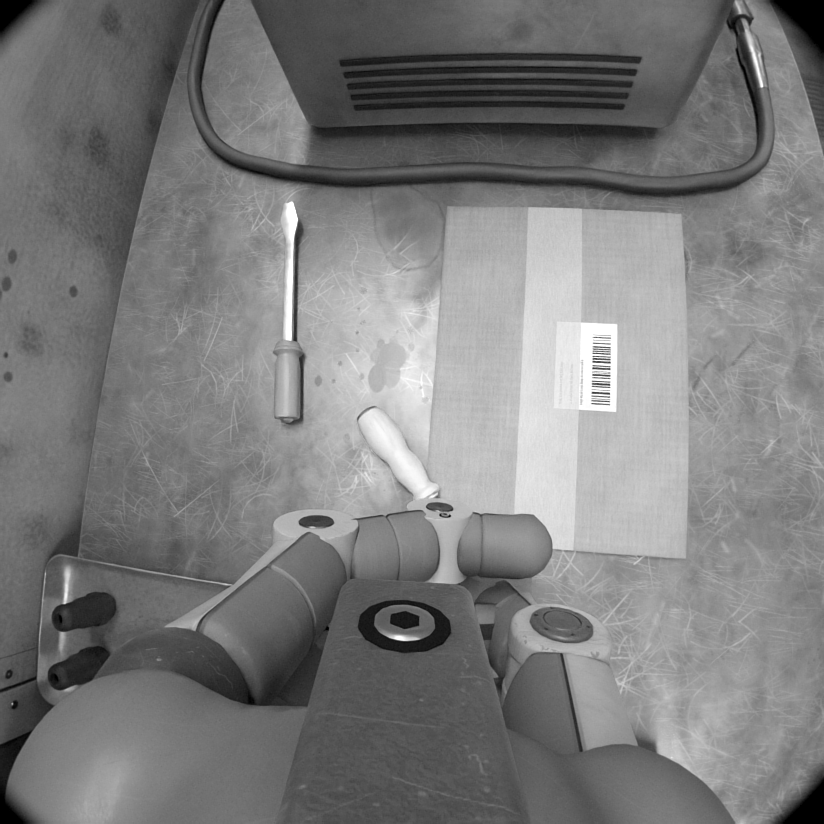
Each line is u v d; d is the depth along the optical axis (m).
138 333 0.468
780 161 0.404
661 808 0.051
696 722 0.345
